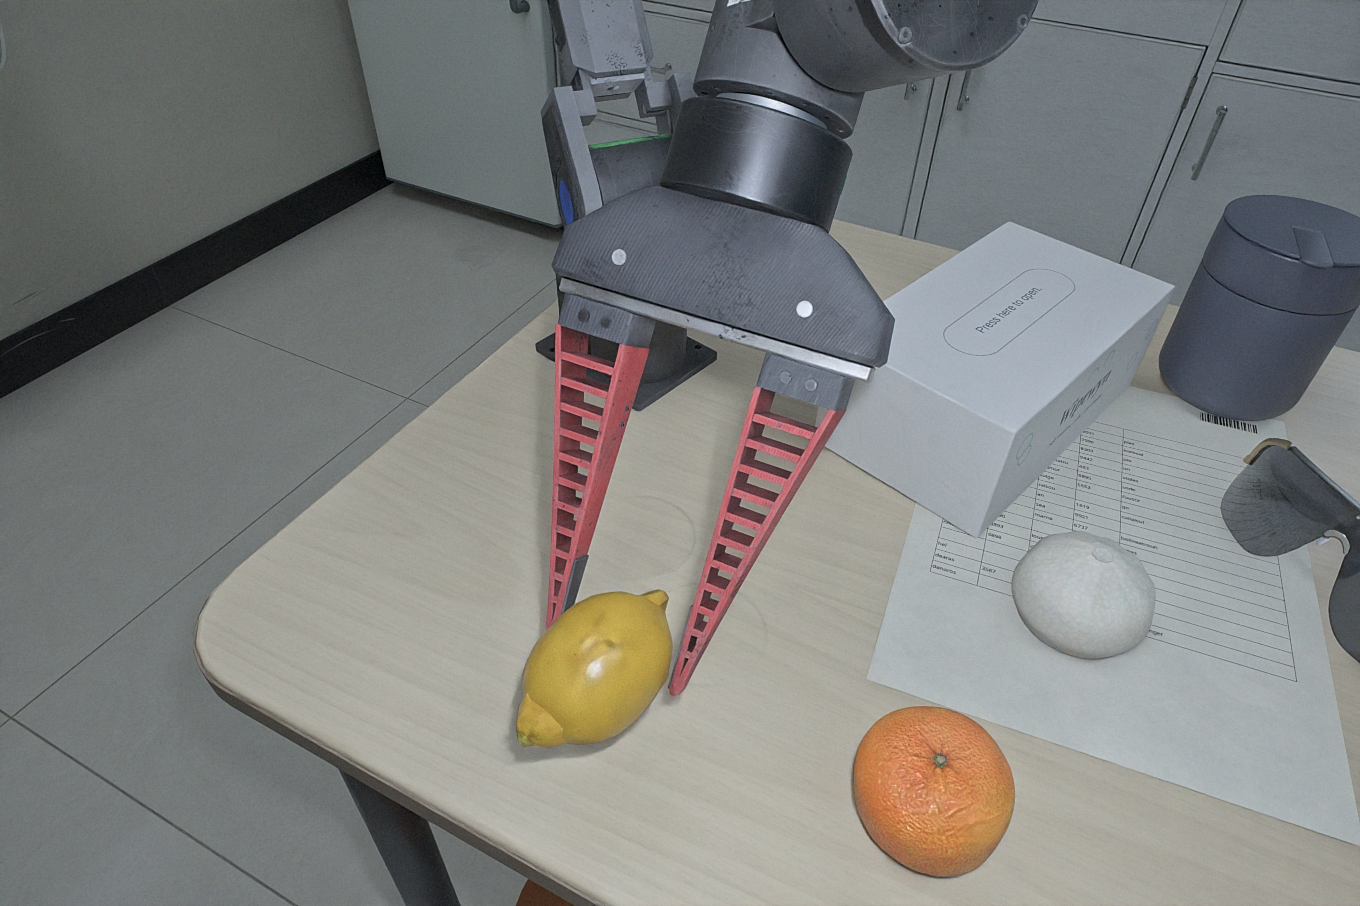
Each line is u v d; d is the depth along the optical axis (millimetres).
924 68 233
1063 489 511
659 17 1705
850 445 515
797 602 444
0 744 1155
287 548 460
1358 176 1340
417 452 519
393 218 2273
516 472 509
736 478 311
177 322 1891
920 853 322
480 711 392
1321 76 1287
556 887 347
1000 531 485
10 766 1133
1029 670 417
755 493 312
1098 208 1542
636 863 344
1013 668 417
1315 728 398
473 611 433
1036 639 430
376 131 2227
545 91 1921
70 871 1038
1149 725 397
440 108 2084
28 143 1592
